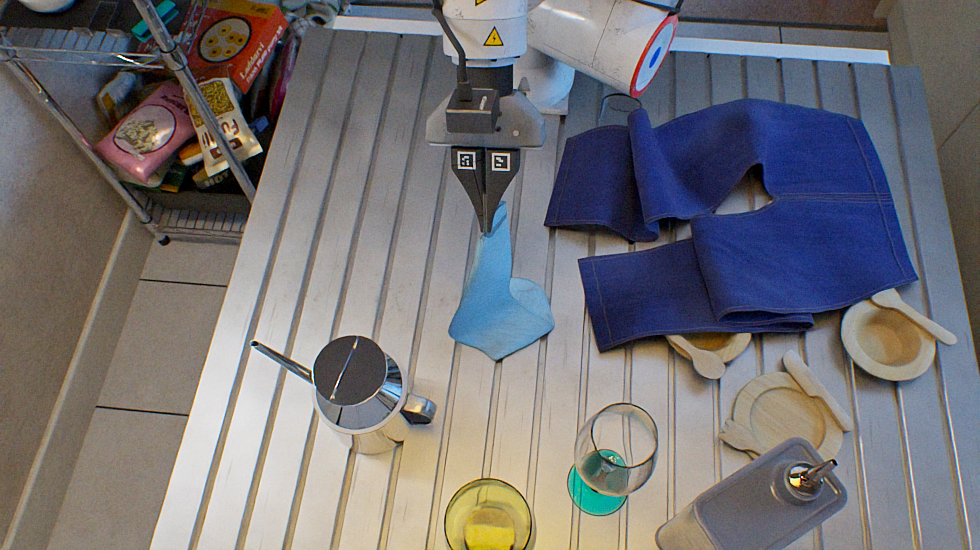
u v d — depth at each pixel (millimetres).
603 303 985
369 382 790
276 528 880
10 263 1435
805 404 922
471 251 1055
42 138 1498
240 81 1658
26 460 1525
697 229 999
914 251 1019
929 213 1045
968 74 1671
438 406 941
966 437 902
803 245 1001
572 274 1020
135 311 1840
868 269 975
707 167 1079
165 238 1914
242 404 950
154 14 1186
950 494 872
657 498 881
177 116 1618
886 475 885
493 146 738
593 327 970
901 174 1076
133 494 1637
